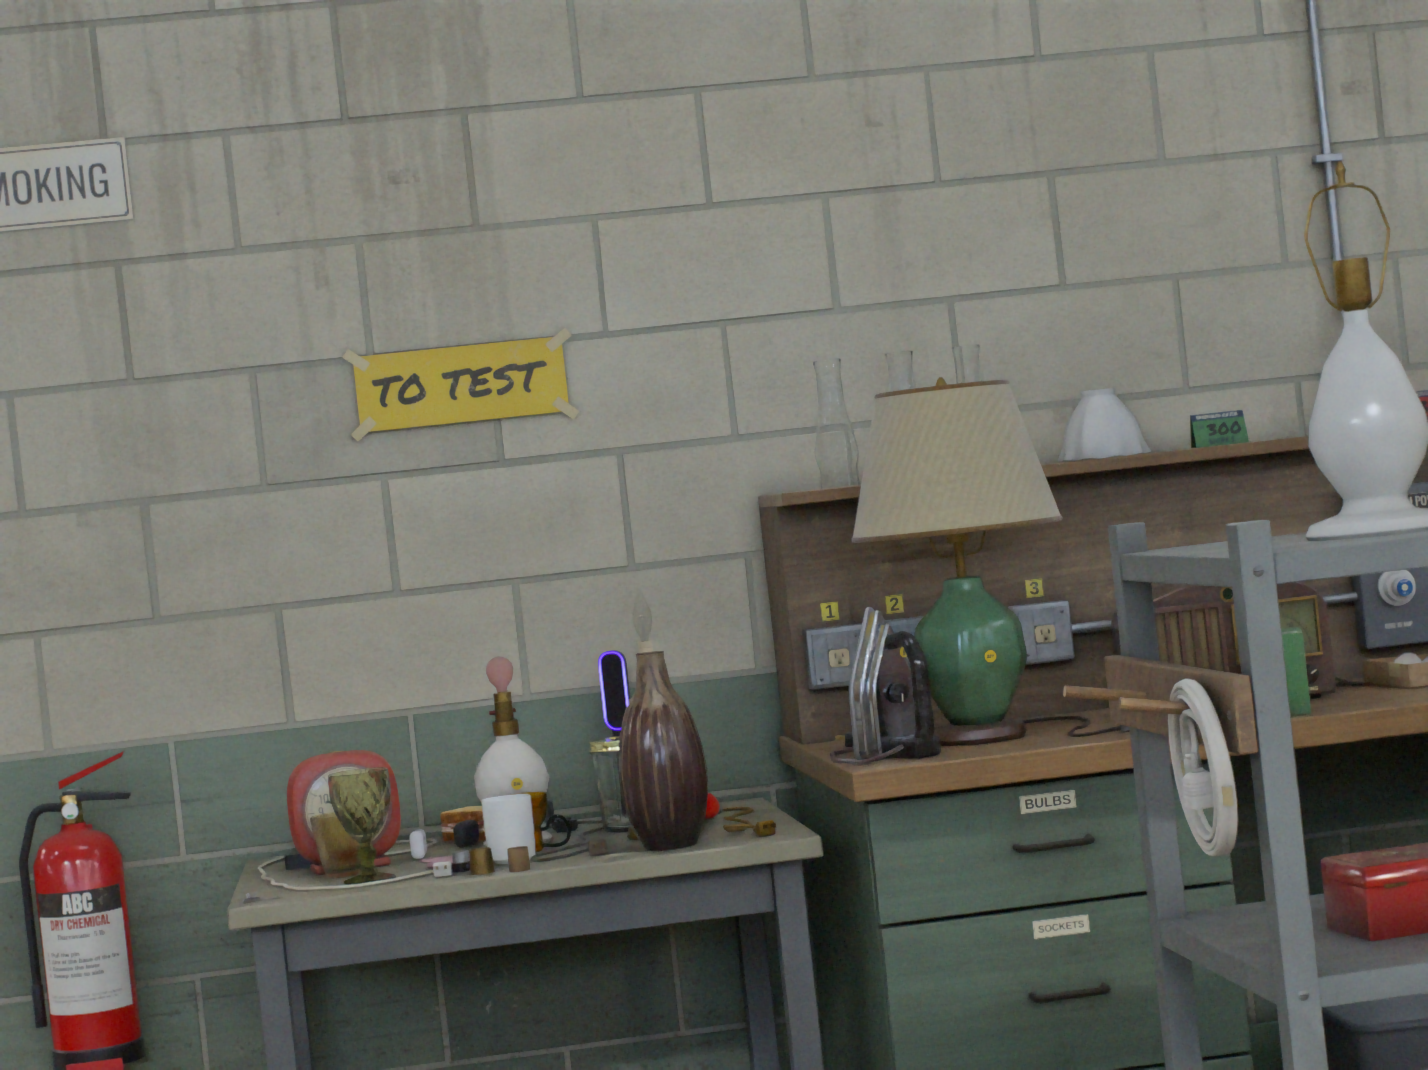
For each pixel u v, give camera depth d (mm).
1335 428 2664
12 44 4732
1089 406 4756
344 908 4143
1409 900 2654
